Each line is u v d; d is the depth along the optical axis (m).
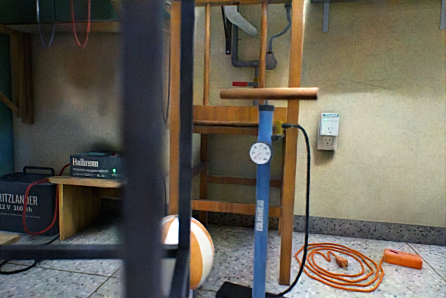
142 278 0.189
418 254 1.035
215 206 0.841
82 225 1.161
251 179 1.171
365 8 1.089
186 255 0.569
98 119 1.328
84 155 1.056
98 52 1.299
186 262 0.542
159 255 0.190
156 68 0.177
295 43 0.755
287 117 0.776
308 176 0.668
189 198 0.588
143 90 0.178
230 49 1.187
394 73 1.091
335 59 1.124
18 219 1.112
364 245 1.097
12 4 0.996
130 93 0.178
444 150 1.084
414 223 1.125
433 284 0.847
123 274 0.188
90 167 1.048
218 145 1.238
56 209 1.074
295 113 0.771
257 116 0.790
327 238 1.152
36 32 1.322
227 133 0.840
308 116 1.161
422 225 1.121
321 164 1.169
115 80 1.296
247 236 1.149
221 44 1.198
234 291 0.763
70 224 1.092
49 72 1.352
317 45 1.131
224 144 1.233
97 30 1.261
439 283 0.853
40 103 1.375
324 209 1.182
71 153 1.369
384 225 1.141
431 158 1.094
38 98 1.375
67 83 1.340
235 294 0.750
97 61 1.304
